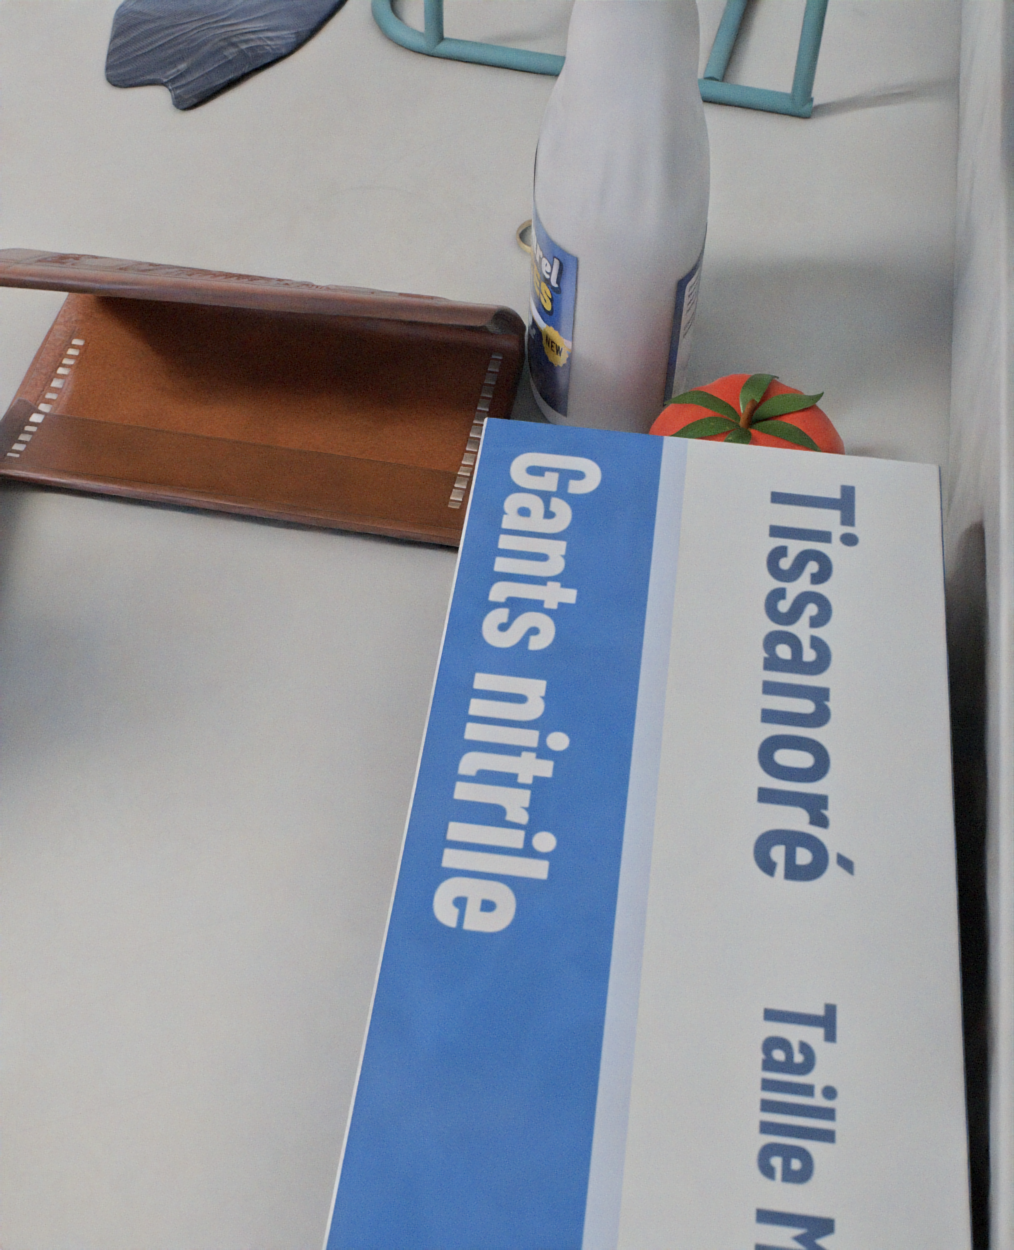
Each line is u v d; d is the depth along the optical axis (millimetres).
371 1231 320
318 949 433
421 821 377
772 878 370
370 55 682
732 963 357
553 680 402
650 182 476
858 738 394
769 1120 336
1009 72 559
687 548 429
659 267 491
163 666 488
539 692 400
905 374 571
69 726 475
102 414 547
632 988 353
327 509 516
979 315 525
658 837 376
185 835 453
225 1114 405
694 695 400
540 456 448
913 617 416
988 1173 337
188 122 651
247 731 475
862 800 383
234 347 568
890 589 422
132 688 483
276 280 508
